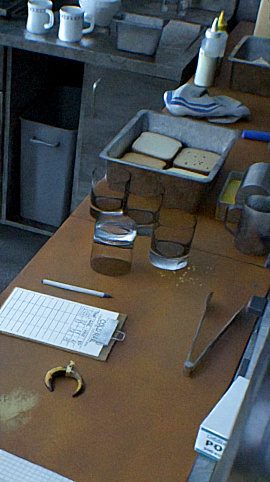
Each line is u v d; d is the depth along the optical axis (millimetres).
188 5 2942
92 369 1390
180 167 1934
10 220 3193
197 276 1635
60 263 1648
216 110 2236
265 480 682
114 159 1812
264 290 1607
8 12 2831
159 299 1565
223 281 1625
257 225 1660
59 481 1186
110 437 1263
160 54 2614
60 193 3066
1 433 1258
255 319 1529
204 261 1681
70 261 1656
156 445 1254
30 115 3033
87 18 2648
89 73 2665
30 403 1315
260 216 1647
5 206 3153
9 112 2902
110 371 1388
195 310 1542
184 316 1525
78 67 3365
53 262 1650
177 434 1276
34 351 1421
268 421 729
